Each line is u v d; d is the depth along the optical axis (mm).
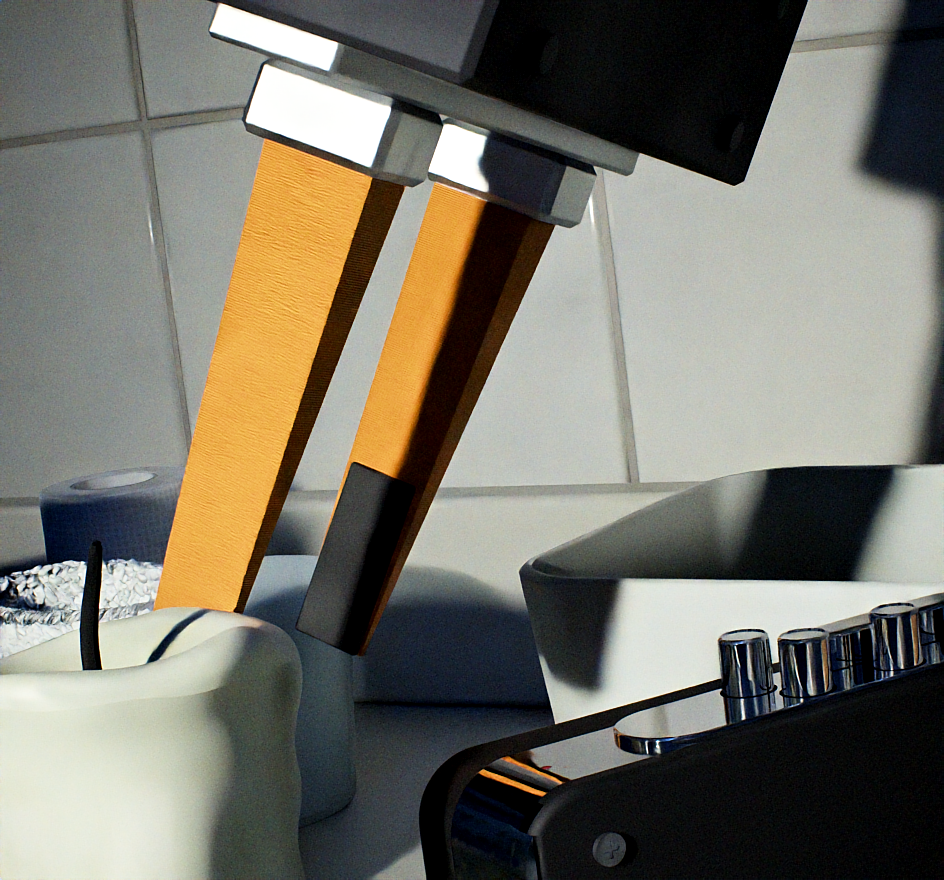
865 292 644
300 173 371
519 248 426
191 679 286
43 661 314
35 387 791
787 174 648
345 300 375
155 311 761
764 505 575
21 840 288
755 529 575
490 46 333
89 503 662
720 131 428
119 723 283
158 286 759
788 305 655
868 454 652
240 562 382
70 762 284
